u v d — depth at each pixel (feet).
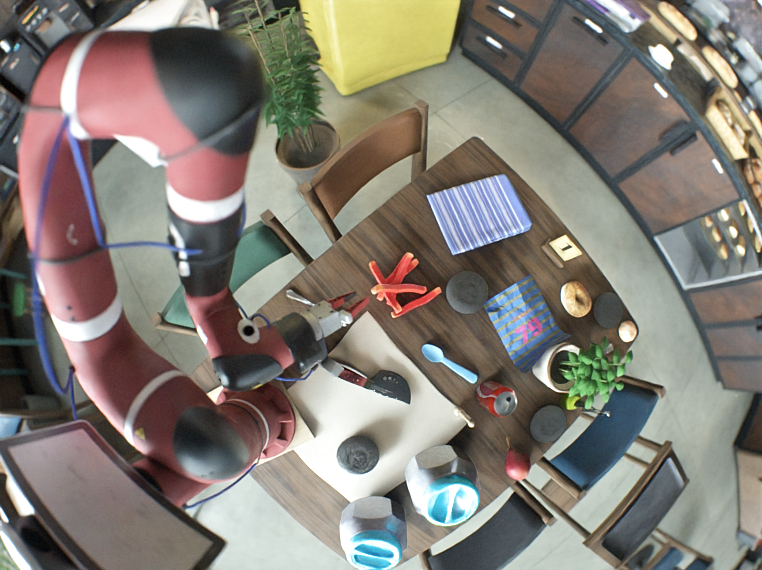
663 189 3.644
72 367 0.860
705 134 2.239
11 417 1.904
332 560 3.987
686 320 4.610
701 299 3.946
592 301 2.235
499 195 2.330
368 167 2.381
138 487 0.725
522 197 2.370
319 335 1.744
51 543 0.240
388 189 4.987
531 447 2.057
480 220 2.299
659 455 2.125
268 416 1.872
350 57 4.332
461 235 2.281
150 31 0.423
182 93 0.505
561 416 1.964
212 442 0.993
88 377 0.872
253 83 0.614
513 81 4.893
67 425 0.695
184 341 4.601
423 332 2.206
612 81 3.143
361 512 1.709
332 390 2.141
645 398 1.855
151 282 4.759
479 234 2.273
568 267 2.279
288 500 1.997
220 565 3.871
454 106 5.278
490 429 2.089
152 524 0.611
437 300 2.241
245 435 1.342
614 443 1.824
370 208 4.935
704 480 3.862
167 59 0.443
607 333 2.191
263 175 5.046
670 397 4.356
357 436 2.002
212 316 1.473
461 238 2.271
